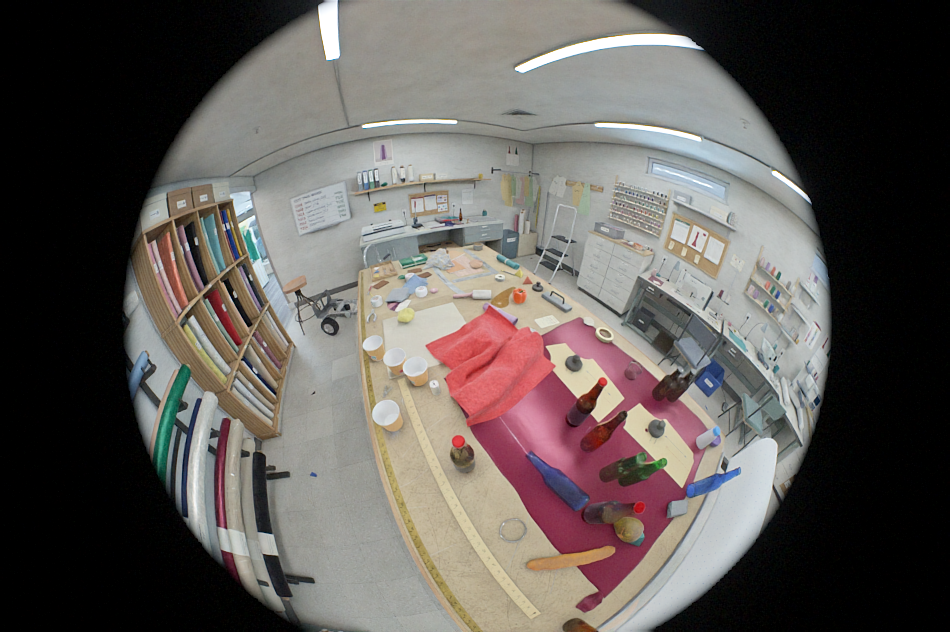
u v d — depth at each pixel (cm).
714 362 140.8
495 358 80.7
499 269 150.0
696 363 117.6
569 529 32.4
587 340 89.9
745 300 94.8
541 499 40.8
